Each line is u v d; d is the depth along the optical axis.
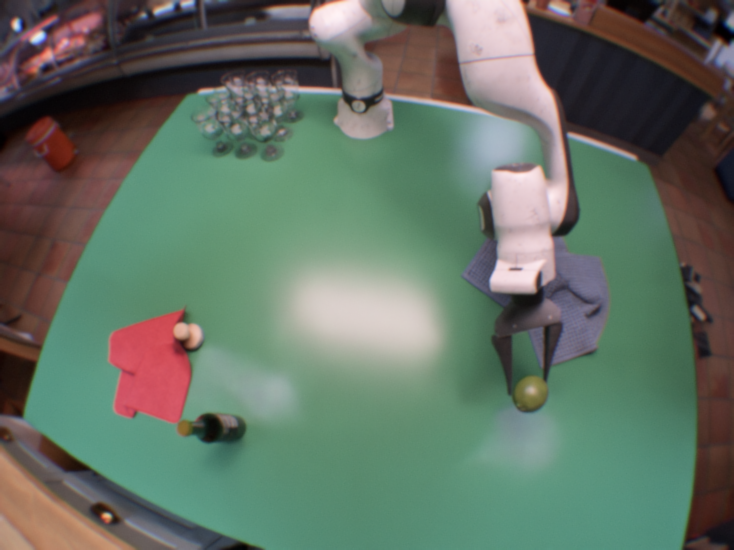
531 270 0.397
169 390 0.612
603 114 1.809
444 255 0.726
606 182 0.824
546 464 0.541
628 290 0.682
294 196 0.802
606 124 1.873
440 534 0.501
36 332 1.538
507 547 0.480
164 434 0.576
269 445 0.573
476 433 0.574
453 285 0.696
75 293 0.711
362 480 0.547
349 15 0.543
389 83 2.315
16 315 1.588
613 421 0.562
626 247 0.732
